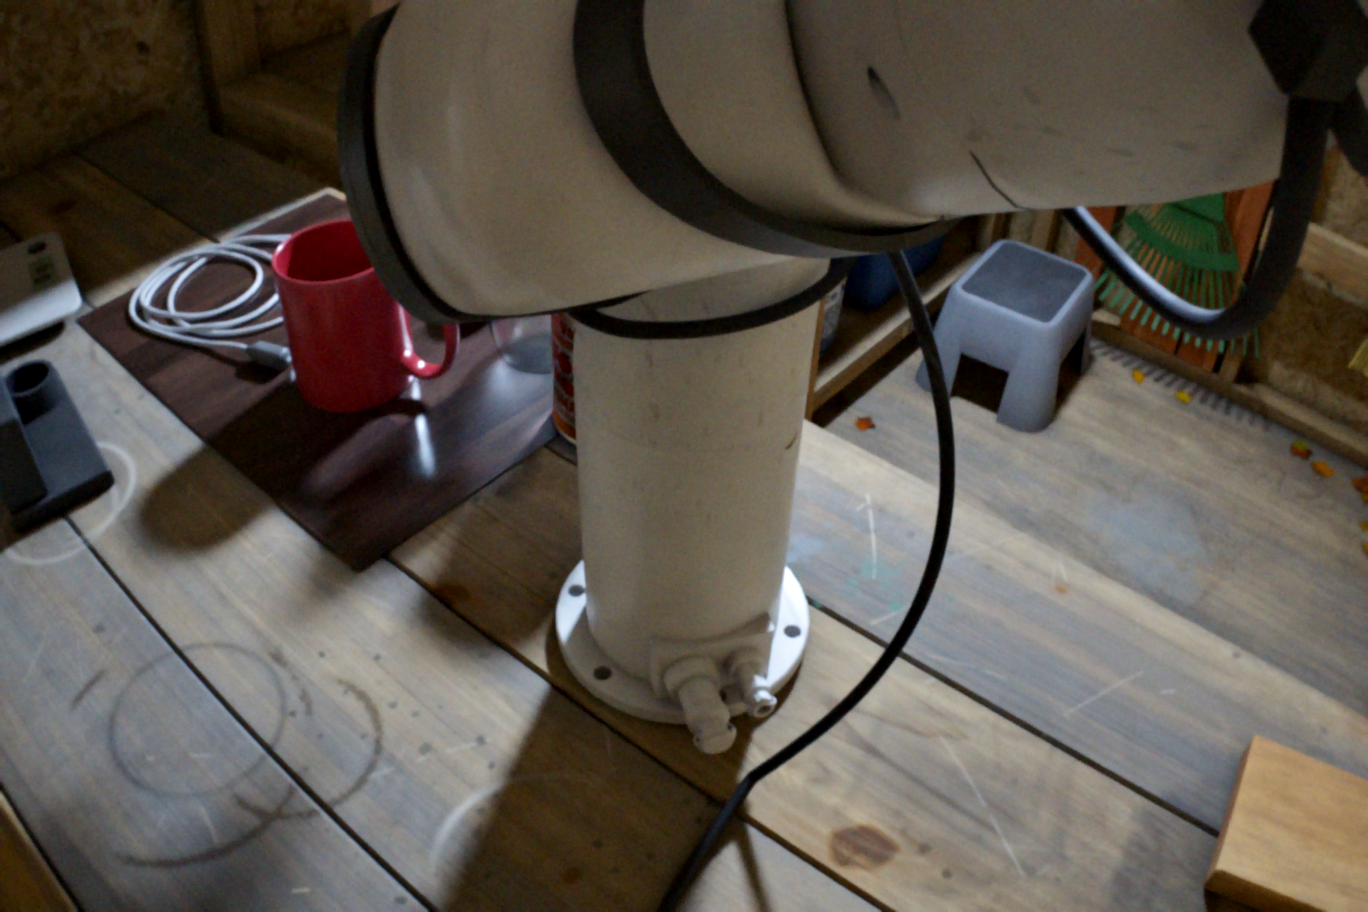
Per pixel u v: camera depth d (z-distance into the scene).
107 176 0.952
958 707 0.507
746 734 0.494
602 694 0.500
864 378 2.149
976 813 0.460
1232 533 1.826
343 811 0.451
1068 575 0.575
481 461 0.633
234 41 1.091
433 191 0.229
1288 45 0.097
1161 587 1.722
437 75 0.209
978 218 2.428
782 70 0.212
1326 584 1.724
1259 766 0.452
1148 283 0.230
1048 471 1.947
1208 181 0.156
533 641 0.533
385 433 0.651
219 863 0.423
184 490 0.608
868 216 0.241
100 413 0.662
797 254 0.241
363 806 0.454
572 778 0.472
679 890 0.423
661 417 0.398
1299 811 0.431
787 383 0.405
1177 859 0.436
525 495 0.614
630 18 0.183
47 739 0.463
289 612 0.539
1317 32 0.092
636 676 0.505
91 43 0.980
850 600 0.560
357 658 0.519
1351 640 1.620
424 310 0.304
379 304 0.630
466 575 0.566
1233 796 0.451
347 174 0.287
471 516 0.600
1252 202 1.914
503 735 0.489
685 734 0.493
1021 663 0.527
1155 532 1.825
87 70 0.992
